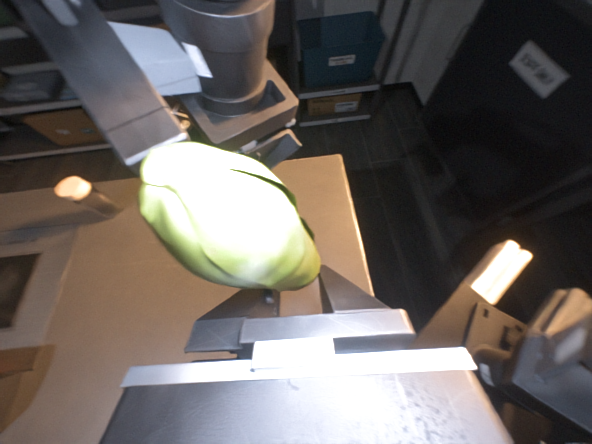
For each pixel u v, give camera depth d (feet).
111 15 3.340
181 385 0.195
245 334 0.210
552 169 2.878
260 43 0.390
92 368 1.309
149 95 0.322
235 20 0.328
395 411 0.168
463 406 0.166
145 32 0.375
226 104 0.484
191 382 0.198
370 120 5.841
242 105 0.500
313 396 0.180
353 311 0.233
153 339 1.353
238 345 0.217
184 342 1.335
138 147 0.302
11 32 3.465
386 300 4.124
